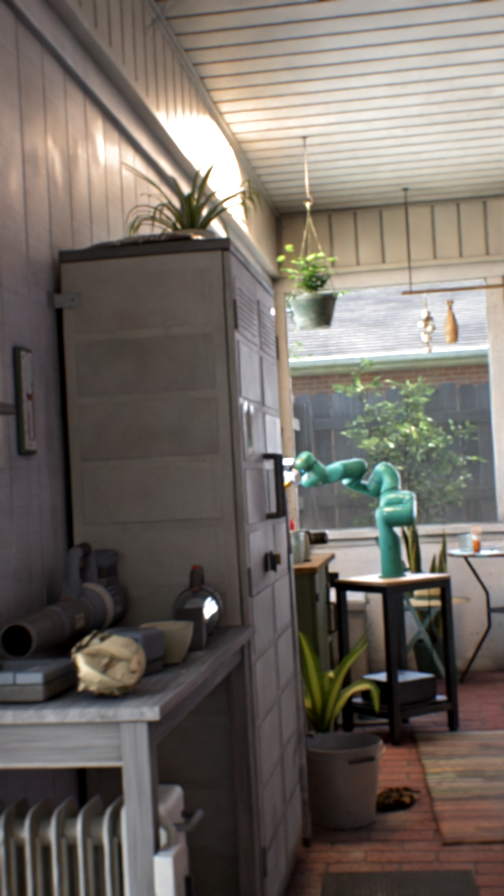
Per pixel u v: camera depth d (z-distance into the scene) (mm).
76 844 2014
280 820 3165
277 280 7051
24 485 2647
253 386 3100
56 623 2284
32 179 2822
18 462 2617
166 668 2197
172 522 2879
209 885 2851
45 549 2765
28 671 1907
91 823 2009
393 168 6115
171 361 2883
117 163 3640
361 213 6957
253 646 2876
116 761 1840
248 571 2853
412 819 3955
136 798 1825
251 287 3187
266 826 2900
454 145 5747
